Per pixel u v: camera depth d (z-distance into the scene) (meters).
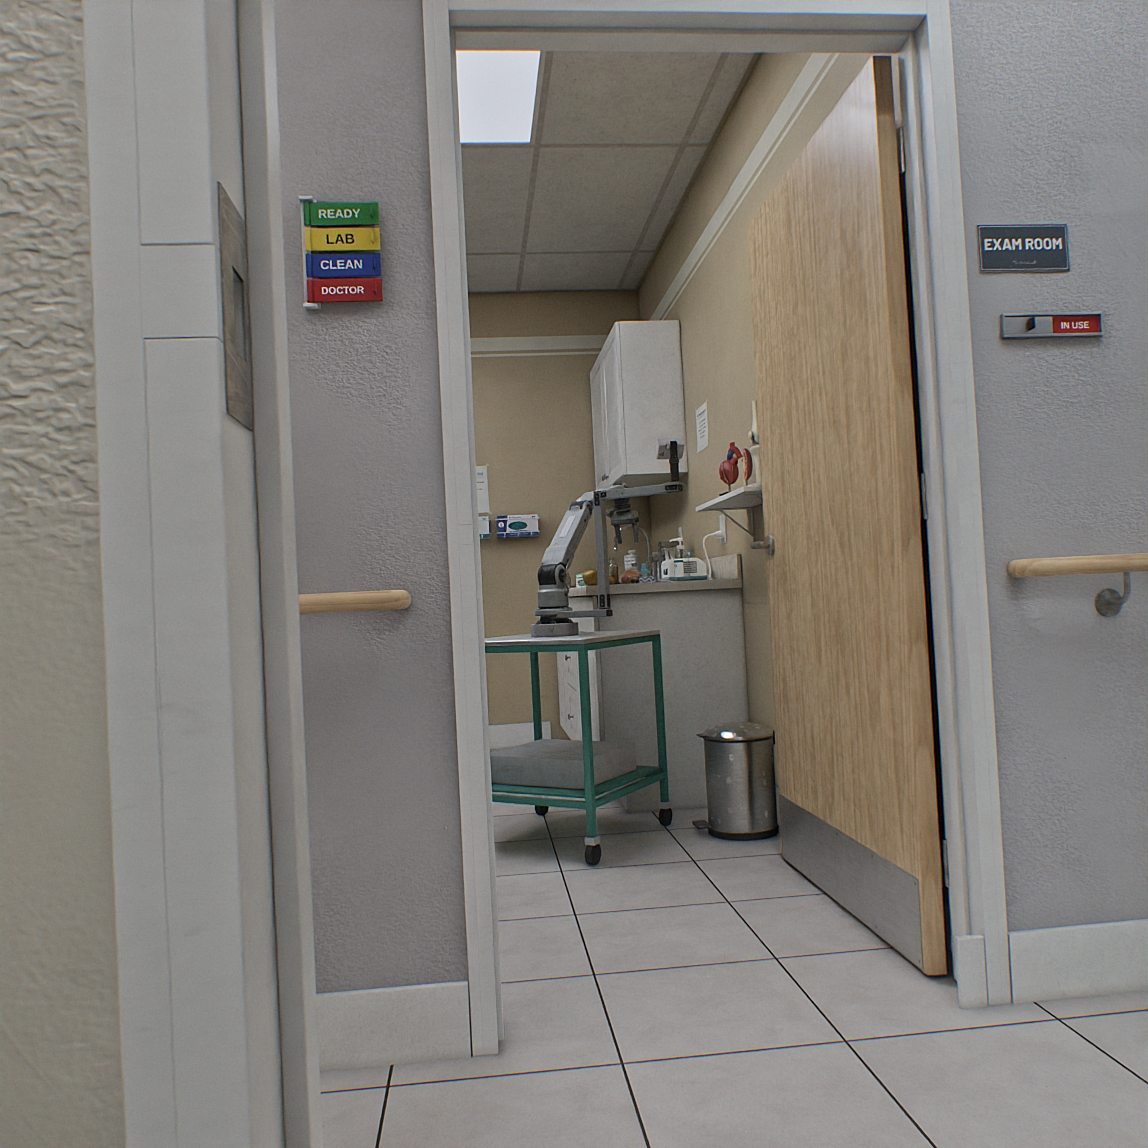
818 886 2.733
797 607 2.799
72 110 0.403
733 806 3.324
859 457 2.308
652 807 3.833
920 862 2.087
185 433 0.392
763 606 3.617
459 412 1.871
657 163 4.152
